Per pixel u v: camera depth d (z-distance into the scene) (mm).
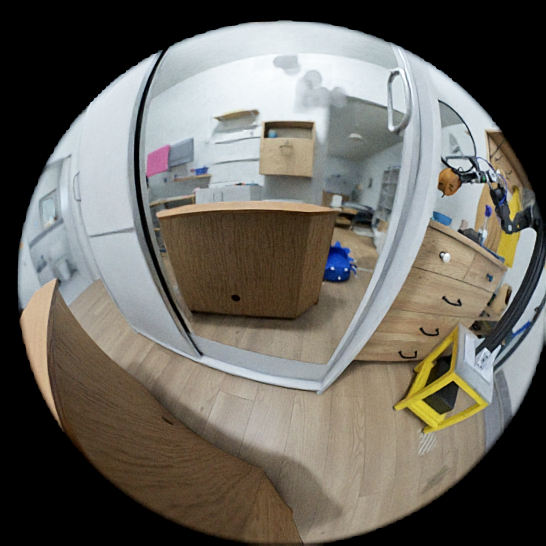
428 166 130
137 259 363
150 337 737
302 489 251
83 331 244
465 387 226
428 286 426
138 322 680
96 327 720
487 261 278
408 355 676
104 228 315
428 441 296
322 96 122
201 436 428
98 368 196
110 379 224
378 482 204
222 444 419
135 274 410
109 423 71
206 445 337
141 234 314
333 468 335
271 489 208
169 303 475
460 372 262
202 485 84
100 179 199
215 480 123
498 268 258
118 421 101
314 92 118
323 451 418
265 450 424
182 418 477
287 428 523
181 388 610
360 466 318
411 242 206
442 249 340
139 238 311
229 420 528
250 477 206
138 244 327
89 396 75
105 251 387
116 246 353
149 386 556
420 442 316
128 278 439
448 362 640
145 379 580
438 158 108
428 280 414
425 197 157
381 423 493
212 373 723
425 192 154
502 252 378
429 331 546
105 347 625
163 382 606
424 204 162
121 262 395
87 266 1097
